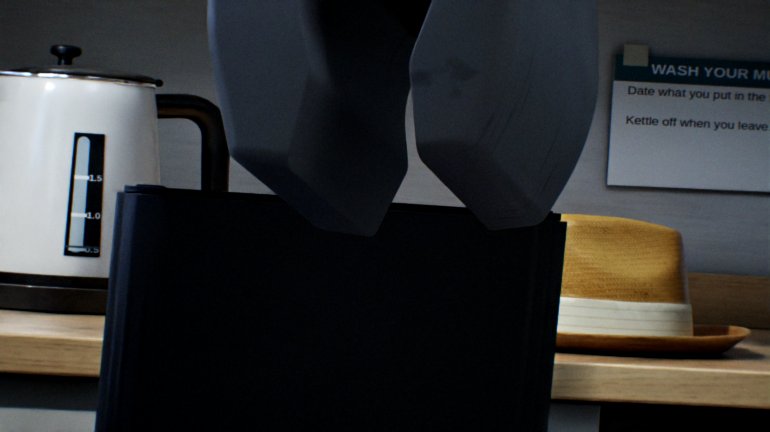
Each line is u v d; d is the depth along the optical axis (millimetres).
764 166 2035
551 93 506
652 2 2019
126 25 1930
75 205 1579
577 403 1408
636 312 1516
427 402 645
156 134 1643
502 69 476
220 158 1702
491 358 647
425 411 645
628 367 1392
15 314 1517
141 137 1617
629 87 2009
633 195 2019
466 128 475
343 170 517
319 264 642
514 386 648
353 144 519
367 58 539
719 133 2026
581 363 1387
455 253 646
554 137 513
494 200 506
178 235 638
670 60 2016
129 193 643
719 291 2015
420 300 645
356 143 520
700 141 2023
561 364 1384
